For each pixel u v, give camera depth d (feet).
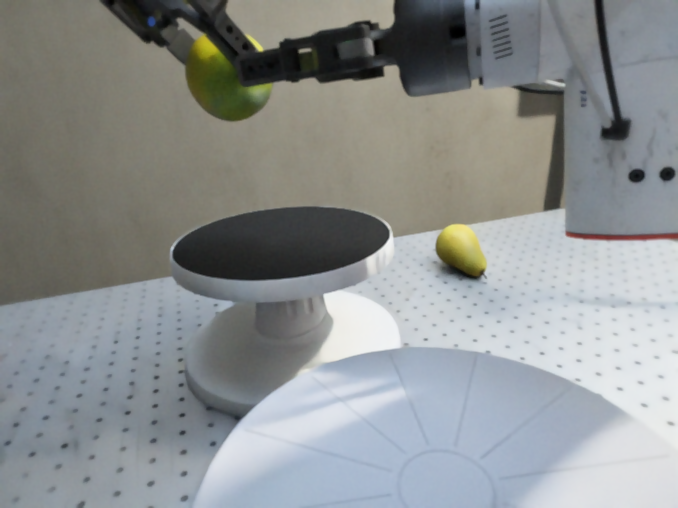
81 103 2.486
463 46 0.989
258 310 1.677
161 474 1.268
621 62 0.893
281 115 2.837
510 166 3.504
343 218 1.788
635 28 0.874
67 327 2.068
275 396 1.093
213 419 1.456
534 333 1.804
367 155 3.104
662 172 0.889
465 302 2.067
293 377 1.544
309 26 2.720
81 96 2.476
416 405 1.036
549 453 0.893
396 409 1.027
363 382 1.122
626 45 0.885
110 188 2.668
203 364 1.649
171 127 2.663
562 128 3.540
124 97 2.540
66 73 2.422
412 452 0.912
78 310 2.217
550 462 0.873
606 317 1.885
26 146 2.473
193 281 1.373
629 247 2.541
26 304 2.312
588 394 1.040
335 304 2.012
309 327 1.649
